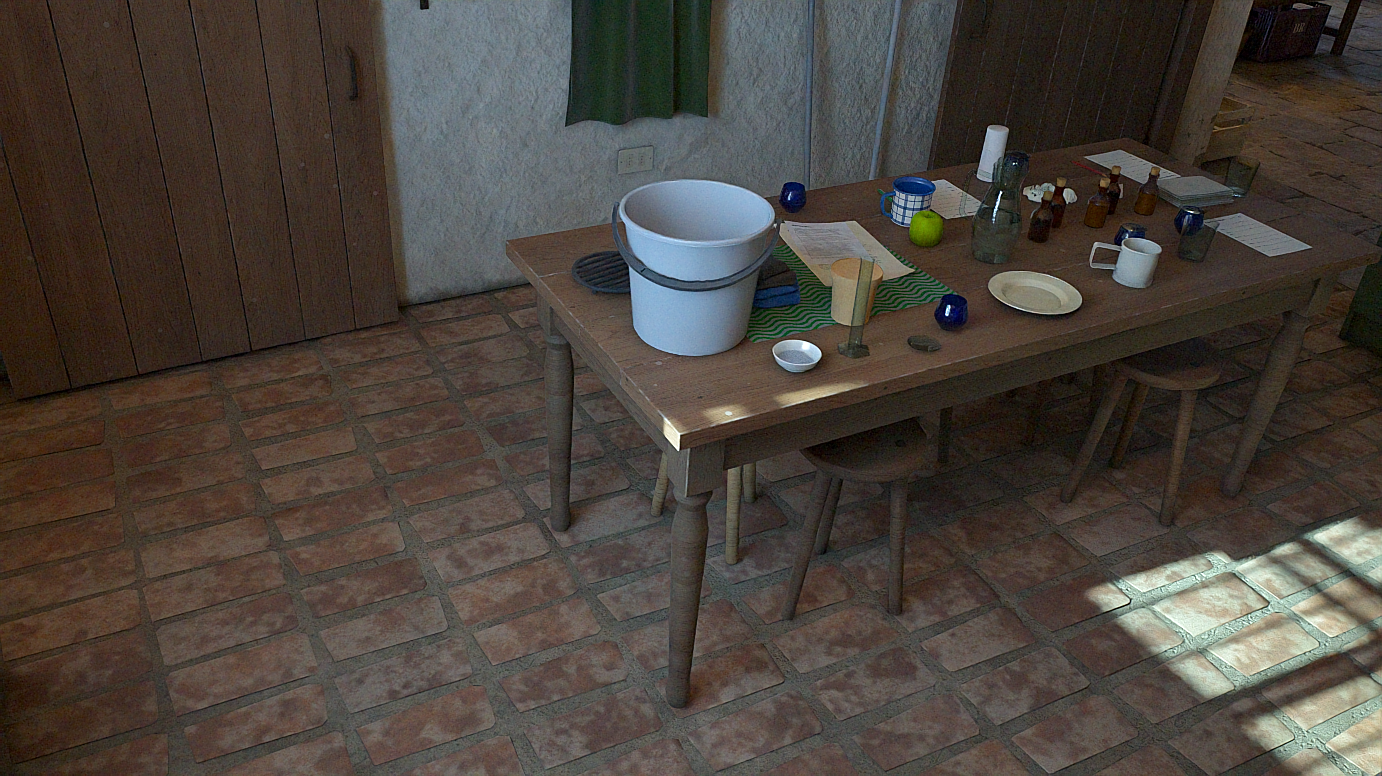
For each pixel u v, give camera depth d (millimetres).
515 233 3763
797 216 2610
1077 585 2721
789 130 4099
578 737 2247
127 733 2196
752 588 2650
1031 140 4525
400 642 2437
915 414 2199
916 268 2409
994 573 2742
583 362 3465
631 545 2751
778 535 2815
